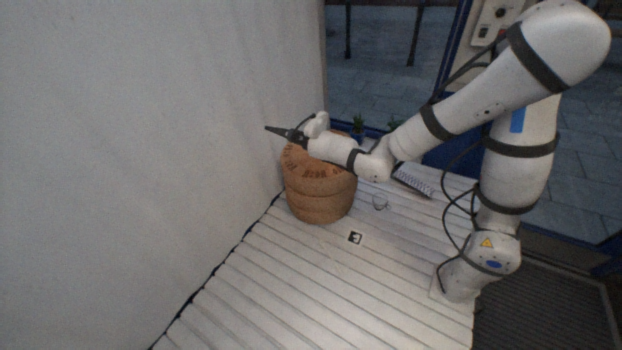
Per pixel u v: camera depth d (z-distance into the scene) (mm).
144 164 498
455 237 840
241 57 643
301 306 710
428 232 862
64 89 359
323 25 912
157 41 456
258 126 796
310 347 634
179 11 470
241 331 672
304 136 567
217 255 798
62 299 436
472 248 500
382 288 732
